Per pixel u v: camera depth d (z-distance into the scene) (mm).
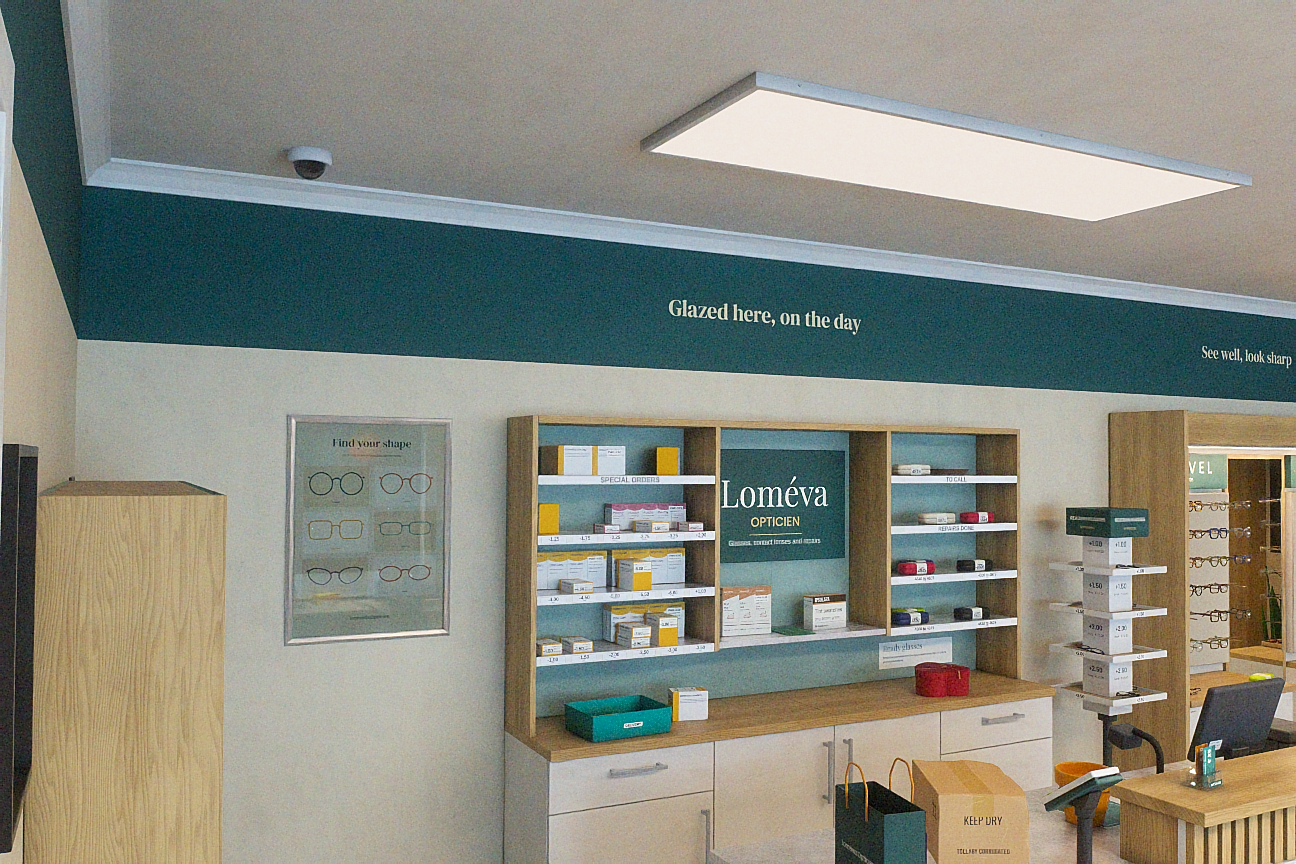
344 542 3480
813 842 2473
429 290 3635
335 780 3450
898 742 3954
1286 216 3758
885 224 3960
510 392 3757
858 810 2068
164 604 1606
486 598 3698
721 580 4107
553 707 3781
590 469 3670
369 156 3117
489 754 3688
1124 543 4554
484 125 2824
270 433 3388
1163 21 2116
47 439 1905
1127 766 4979
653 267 4028
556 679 3789
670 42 2255
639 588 3697
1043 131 2825
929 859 2367
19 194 1276
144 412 3223
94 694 1559
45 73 1616
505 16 2127
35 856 1518
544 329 3822
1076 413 5035
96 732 1559
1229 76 2411
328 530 3458
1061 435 4986
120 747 1573
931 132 2752
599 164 3190
